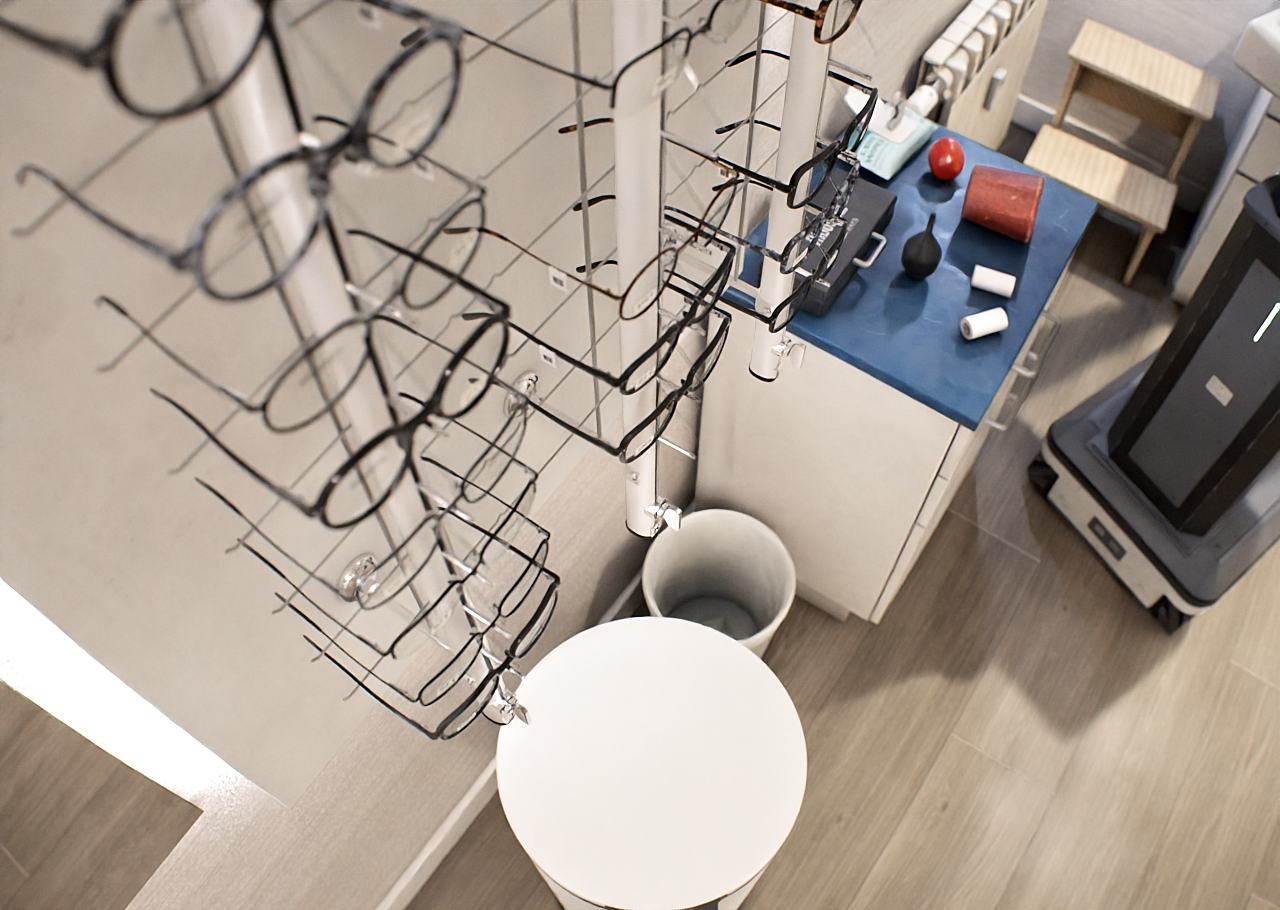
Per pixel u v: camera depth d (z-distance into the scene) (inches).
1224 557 67.82
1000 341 52.42
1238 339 55.22
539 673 45.00
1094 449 72.06
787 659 74.19
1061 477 76.76
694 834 40.99
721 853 40.65
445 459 32.55
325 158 11.70
